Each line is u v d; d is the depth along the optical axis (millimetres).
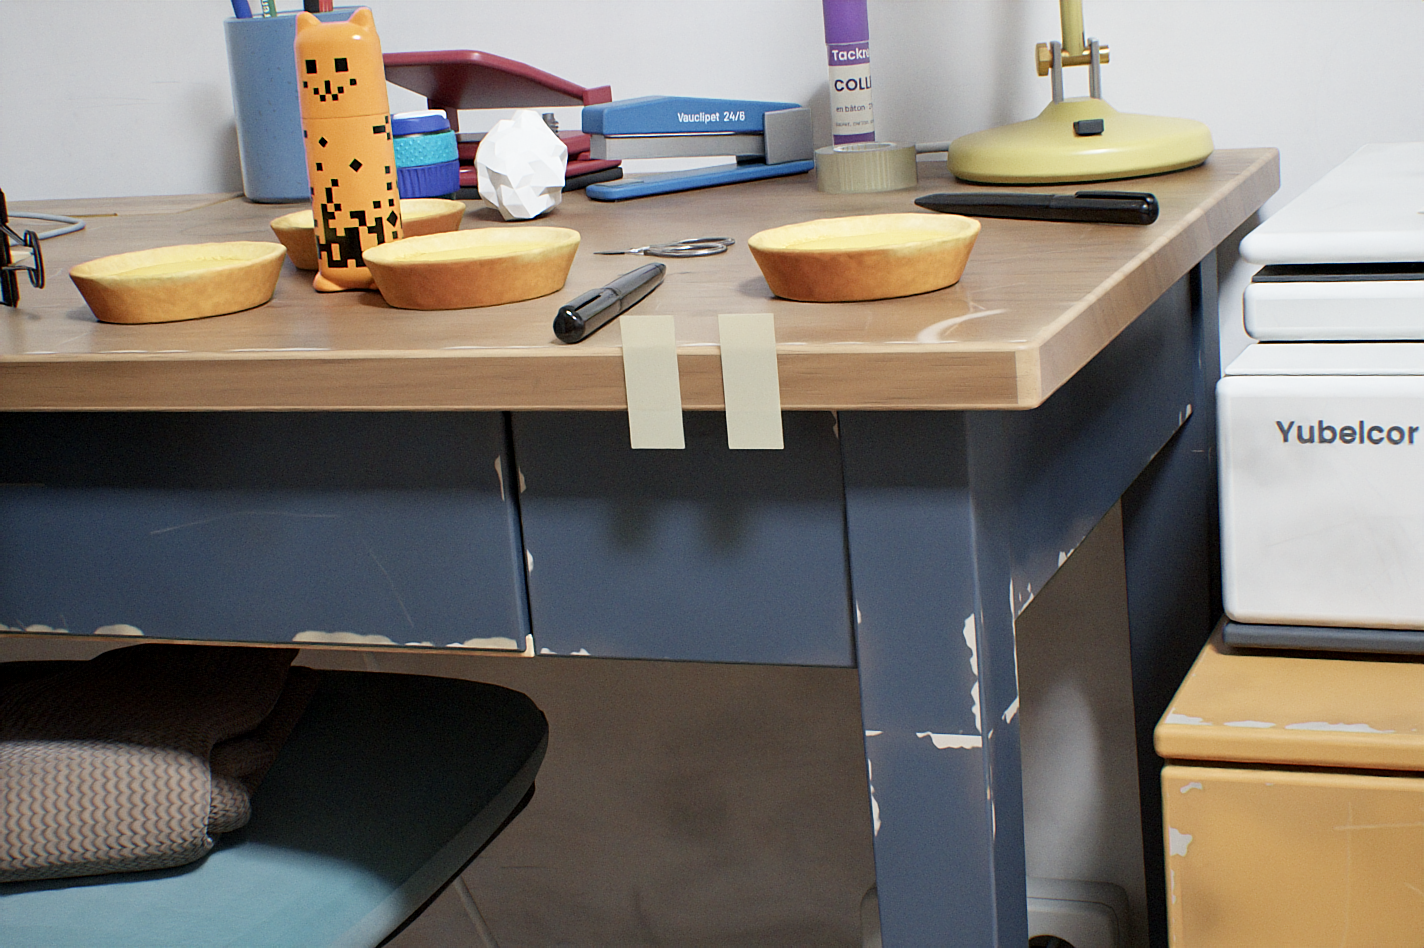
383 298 986
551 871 1511
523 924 1527
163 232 1266
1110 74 1274
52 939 1001
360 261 1000
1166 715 853
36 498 970
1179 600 1245
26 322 1002
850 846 1433
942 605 841
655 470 873
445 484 903
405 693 1266
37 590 981
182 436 939
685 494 871
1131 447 1081
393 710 1240
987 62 1296
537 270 944
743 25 1339
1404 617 877
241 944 1001
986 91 1299
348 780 1156
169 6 1463
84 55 1492
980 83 1300
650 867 1485
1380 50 1224
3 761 1039
